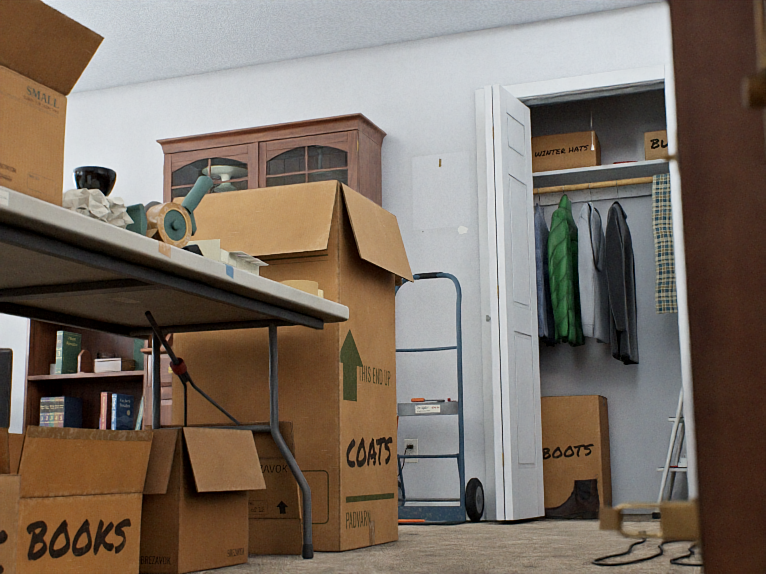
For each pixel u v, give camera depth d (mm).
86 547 2417
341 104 5699
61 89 2040
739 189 731
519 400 4906
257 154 5415
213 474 2756
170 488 2698
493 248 4925
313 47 5686
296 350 3443
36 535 2254
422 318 5355
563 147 5710
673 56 763
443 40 5548
